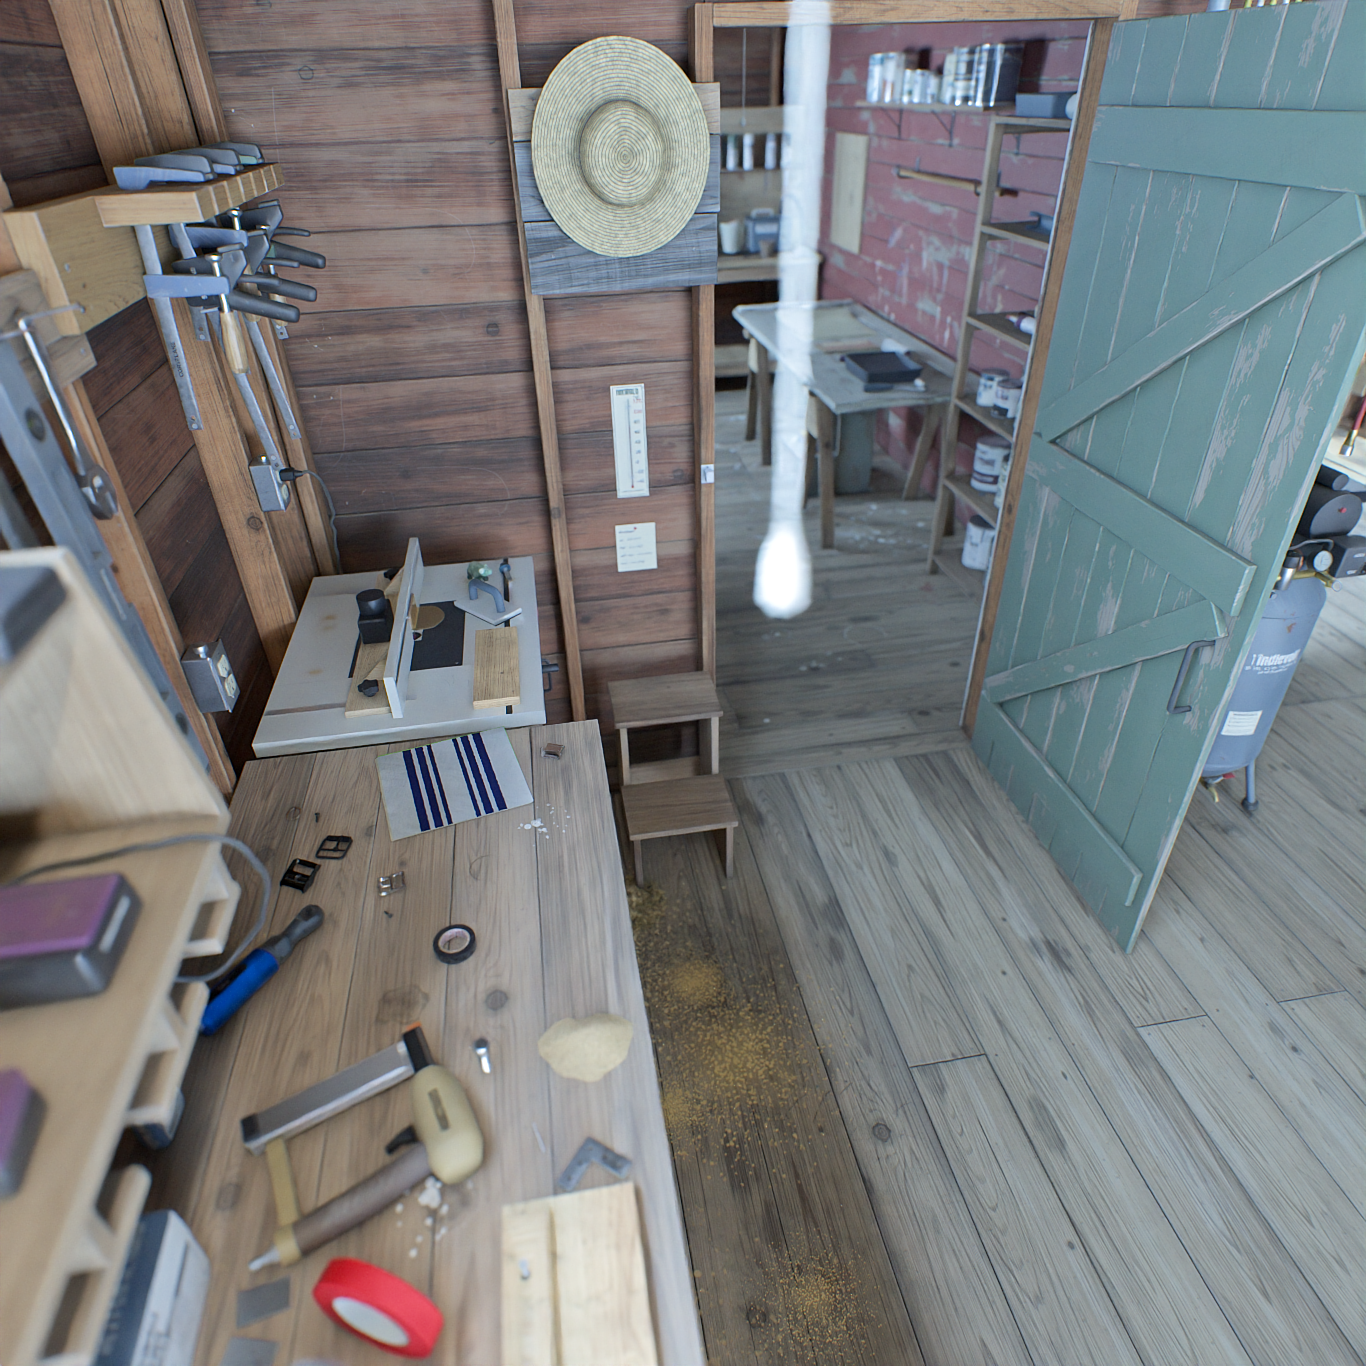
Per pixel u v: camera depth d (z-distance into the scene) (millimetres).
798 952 2363
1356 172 1413
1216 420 1792
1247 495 1735
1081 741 2389
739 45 5933
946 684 3381
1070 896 2498
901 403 3871
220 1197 991
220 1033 1164
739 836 2731
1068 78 3316
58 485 1034
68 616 761
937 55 4267
